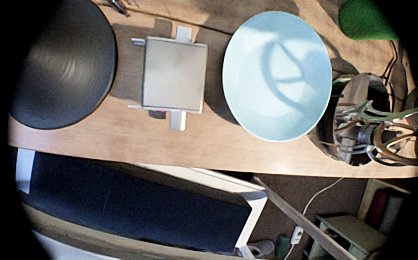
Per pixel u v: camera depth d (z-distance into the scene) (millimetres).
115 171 530
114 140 151
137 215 567
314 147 208
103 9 132
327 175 222
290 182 1107
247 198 784
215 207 636
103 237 212
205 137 172
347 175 233
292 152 201
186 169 692
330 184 1209
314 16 183
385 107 199
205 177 717
